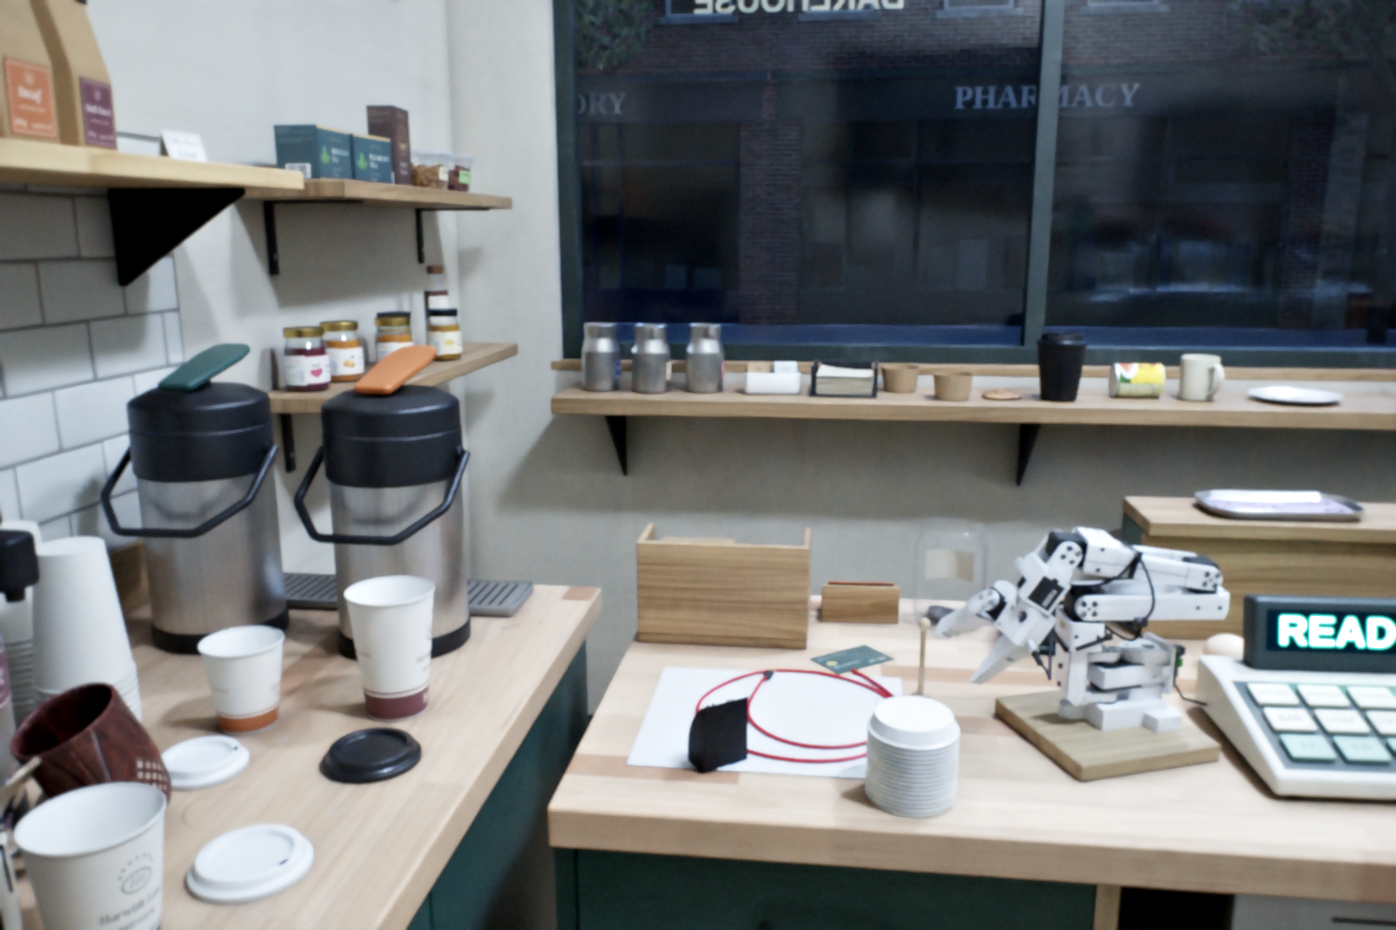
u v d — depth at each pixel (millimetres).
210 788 984
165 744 1069
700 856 943
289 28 1842
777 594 1297
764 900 961
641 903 978
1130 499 1407
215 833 910
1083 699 1053
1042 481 2627
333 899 820
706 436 2707
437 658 1284
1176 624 1336
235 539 1288
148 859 726
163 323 1520
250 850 866
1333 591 1304
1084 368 2557
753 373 2473
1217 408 2285
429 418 1229
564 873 985
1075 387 2360
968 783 991
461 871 1031
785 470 2700
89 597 1028
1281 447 2541
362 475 1217
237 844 874
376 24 2186
